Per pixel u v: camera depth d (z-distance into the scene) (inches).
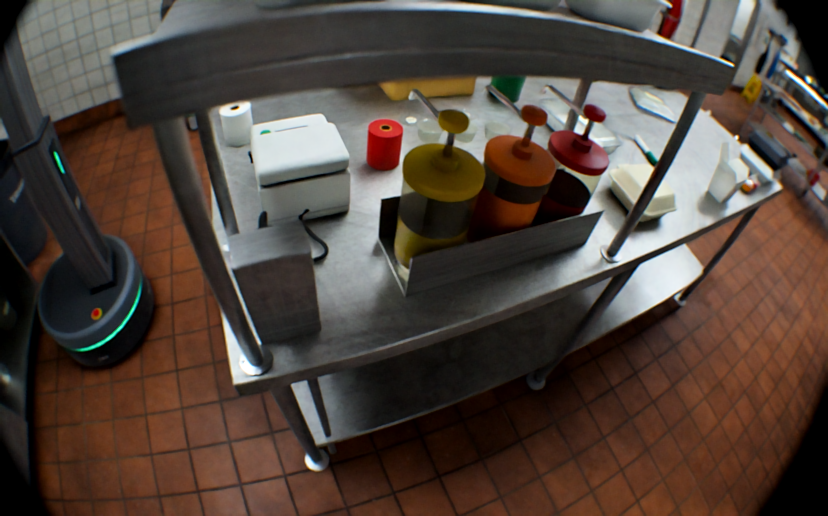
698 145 44.19
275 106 36.60
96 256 42.72
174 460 41.71
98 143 86.33
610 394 54.70
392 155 30.05
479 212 23.69
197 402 48.13
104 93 88.58
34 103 28.00
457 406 52.65
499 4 13.65
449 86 39.86
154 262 63.02
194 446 43.76
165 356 51.82
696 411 52.03
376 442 48.20
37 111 28.91
